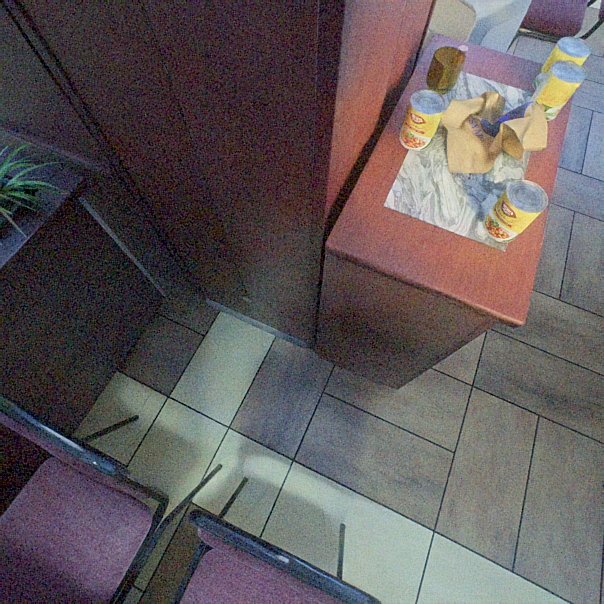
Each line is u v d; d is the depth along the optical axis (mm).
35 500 1005
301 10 413
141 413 1550
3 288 936
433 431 1553
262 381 1621
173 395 1585
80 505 1003
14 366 1063
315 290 1073
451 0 1413
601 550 1393
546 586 1341
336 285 909
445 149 843
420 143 817
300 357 1671
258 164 691
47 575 936
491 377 1656
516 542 1396
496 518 1425
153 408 1560
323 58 443
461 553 1374
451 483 1471
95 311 1294
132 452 1486
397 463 1497
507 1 1423
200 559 1022
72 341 1245
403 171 811
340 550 1241
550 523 1423
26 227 926
